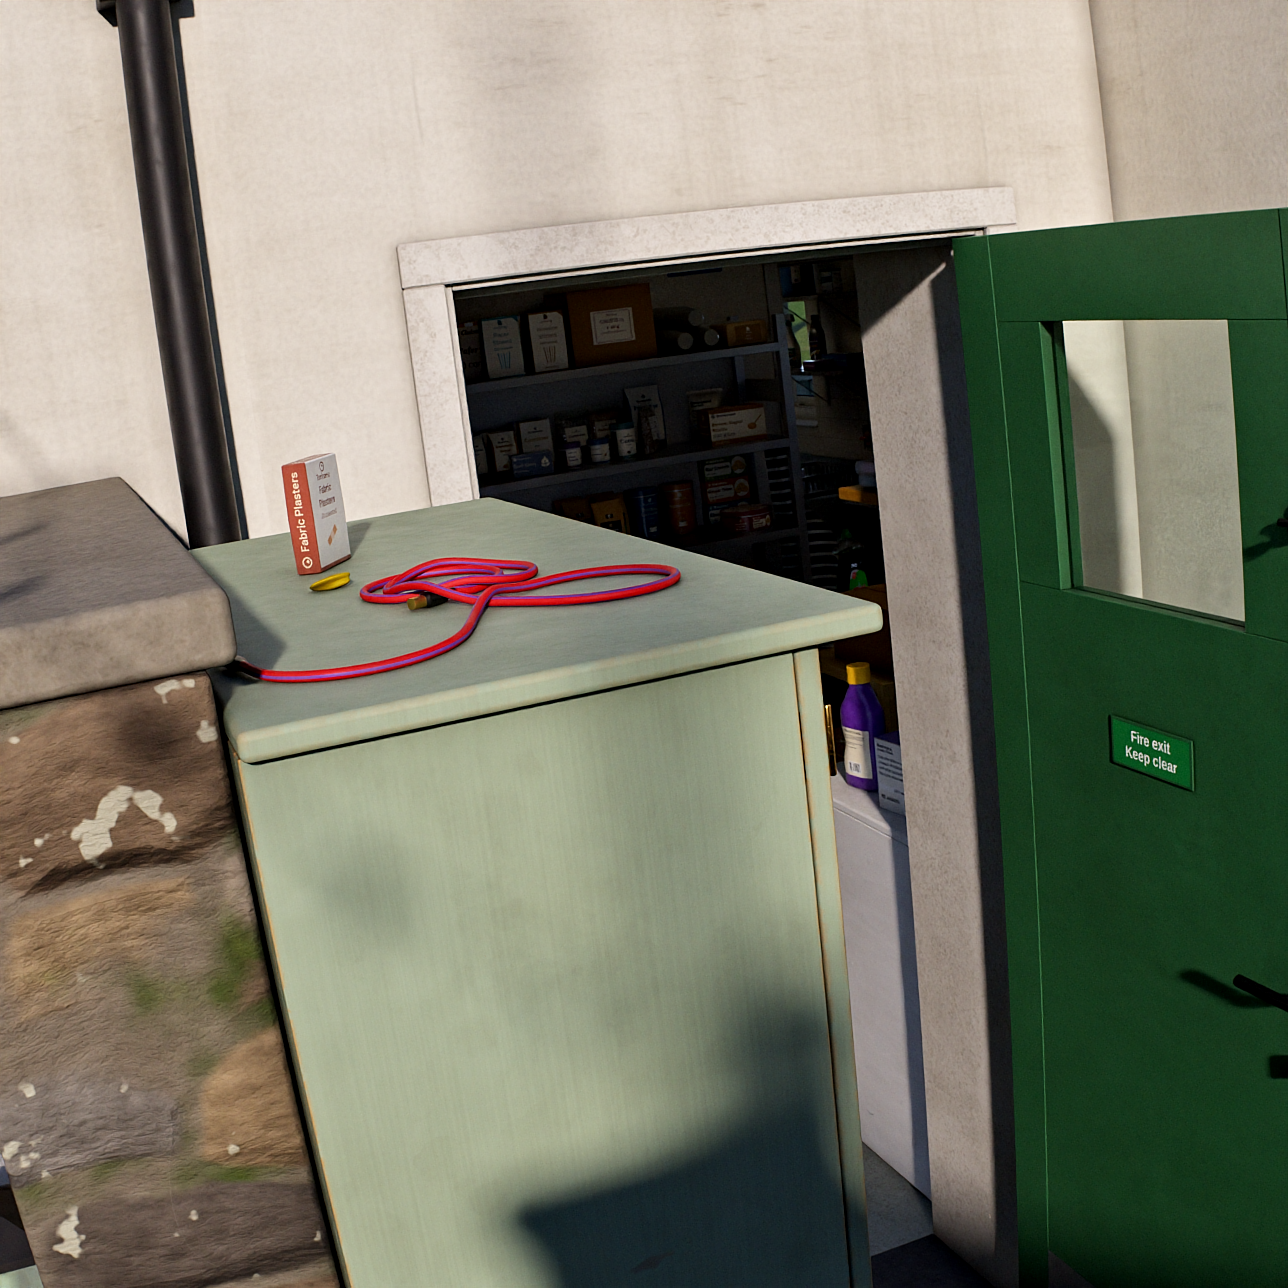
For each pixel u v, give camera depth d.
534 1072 1.064
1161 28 2.283
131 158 1.959
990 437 2.412
